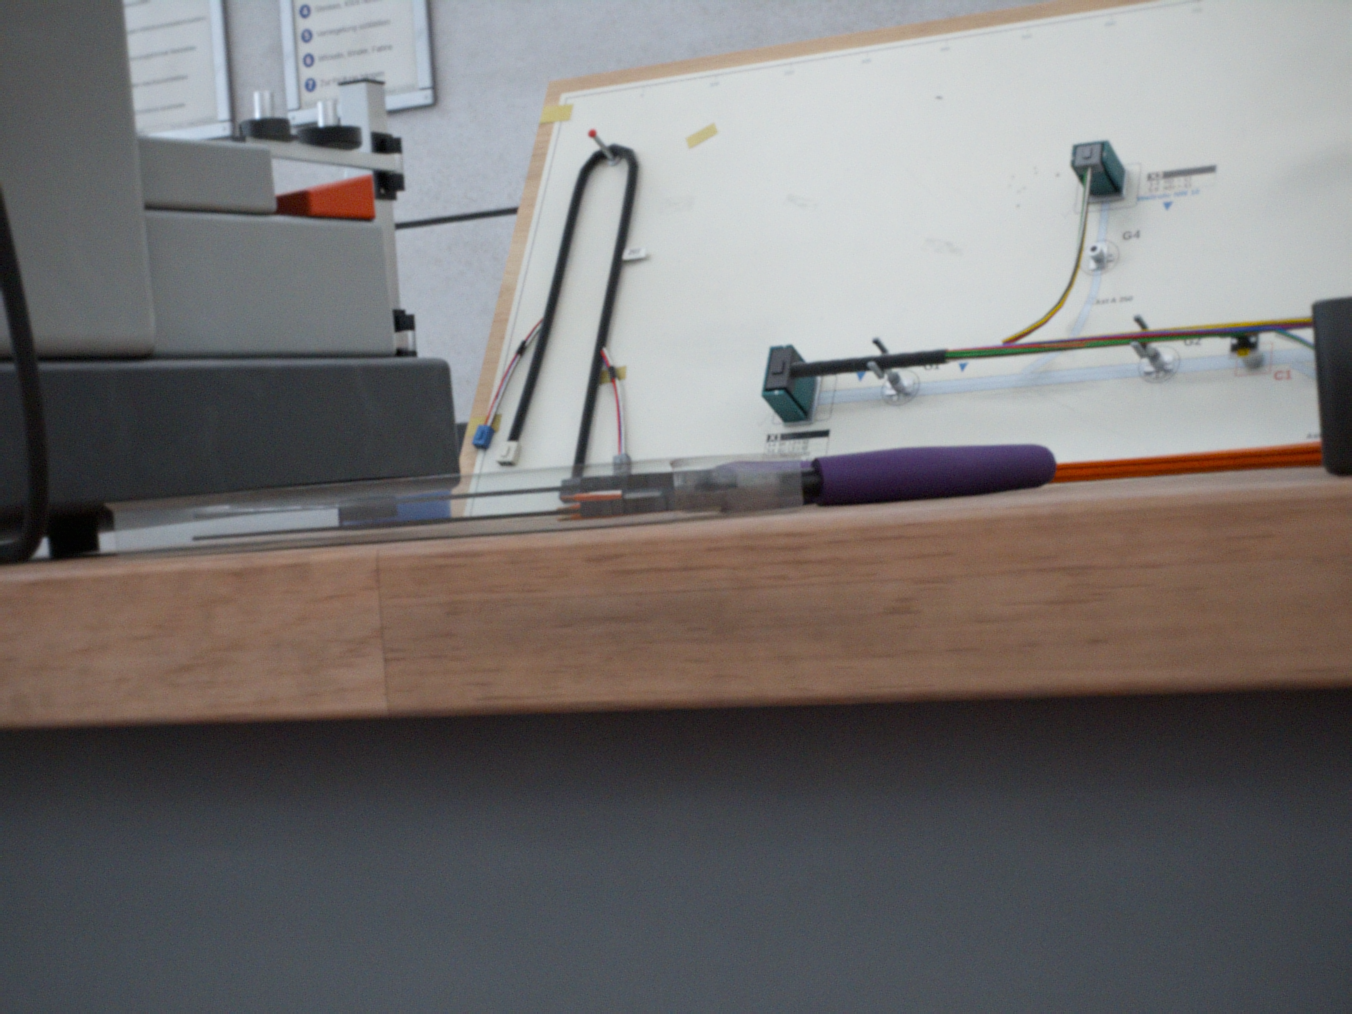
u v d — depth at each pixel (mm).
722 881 637
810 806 626
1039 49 3084
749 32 3577
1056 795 598
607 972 653
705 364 3087
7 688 686
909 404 2930
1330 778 569
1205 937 583
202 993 711
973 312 2950
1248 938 579
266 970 701
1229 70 2948
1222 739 580
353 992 688
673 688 596
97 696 672
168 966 716
